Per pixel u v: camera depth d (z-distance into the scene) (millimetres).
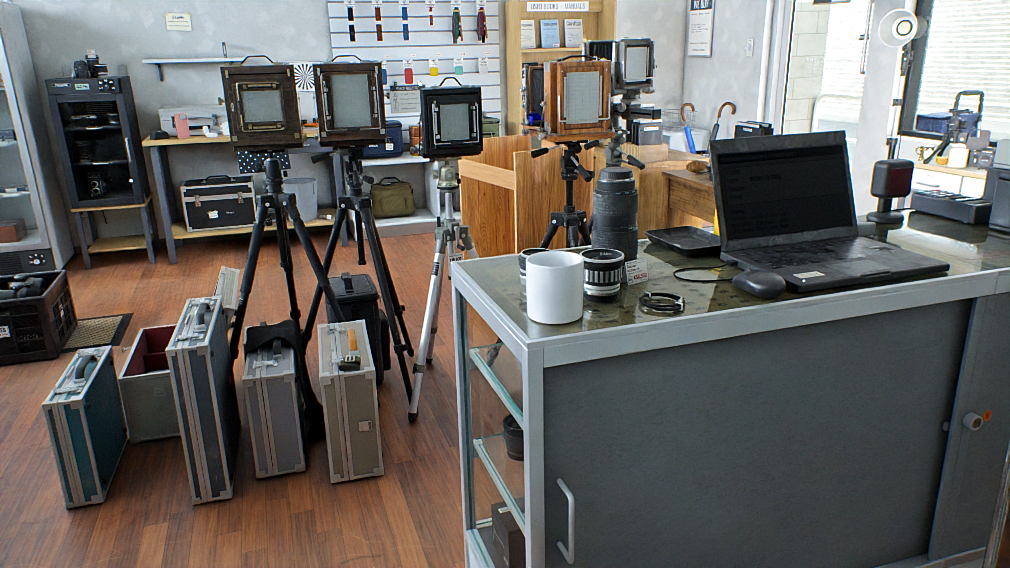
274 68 2378
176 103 5000
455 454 2501
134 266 4771
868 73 4311
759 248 1443
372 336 2899
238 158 4707
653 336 1130
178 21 4863
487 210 4281
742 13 5326
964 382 1389
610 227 1294
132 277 4542
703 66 5856
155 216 5160
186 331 2230
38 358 3336
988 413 1436
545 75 2578
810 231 1482
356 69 2443
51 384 3112
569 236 2764
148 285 4381
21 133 4291
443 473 2392
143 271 4659
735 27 5419
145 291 4273
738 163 1438
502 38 5577
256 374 2302
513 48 5441
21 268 4495
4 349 3285
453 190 2690
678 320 1136
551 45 5656
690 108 6099
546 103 2593
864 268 1304
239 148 2493
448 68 5487
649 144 3334
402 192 5392
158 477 2416
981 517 1522
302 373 2588
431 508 2215
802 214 1477
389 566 1975
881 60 4213
